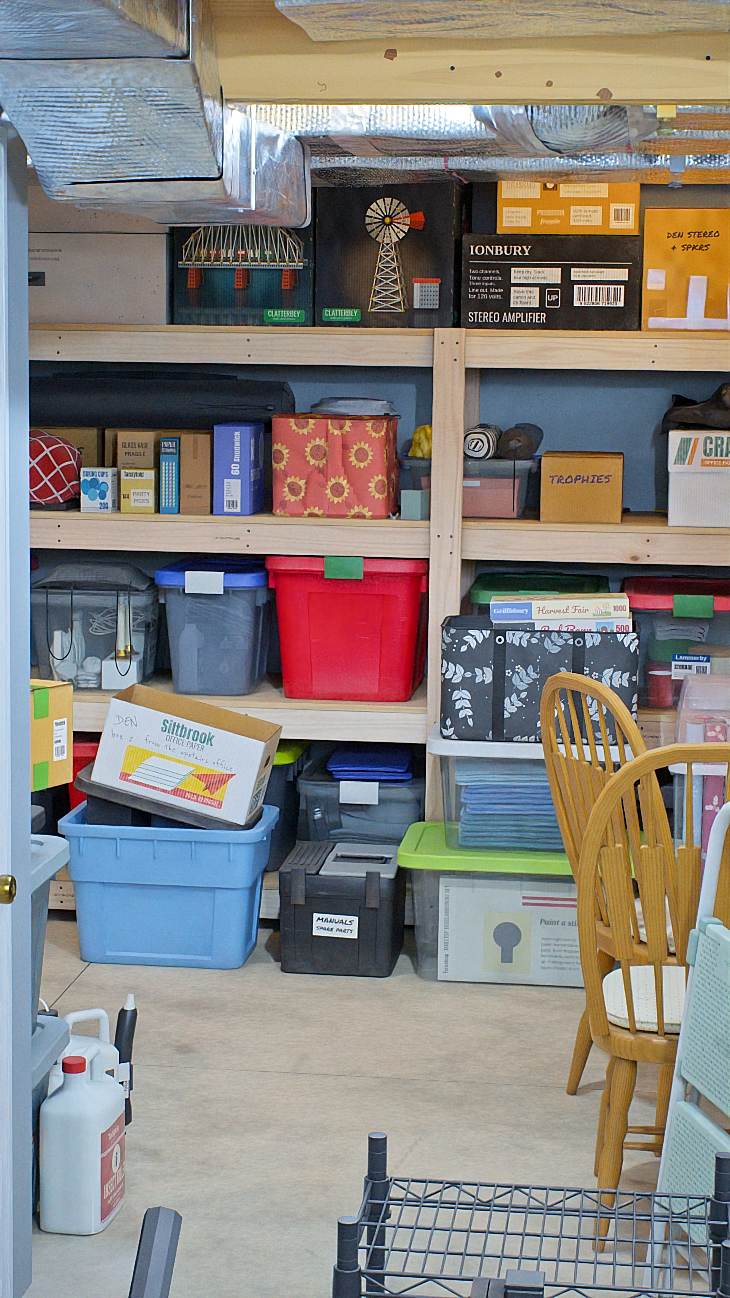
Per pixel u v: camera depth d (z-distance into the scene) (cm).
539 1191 491.8
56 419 720.9
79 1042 505.4
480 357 670.6
